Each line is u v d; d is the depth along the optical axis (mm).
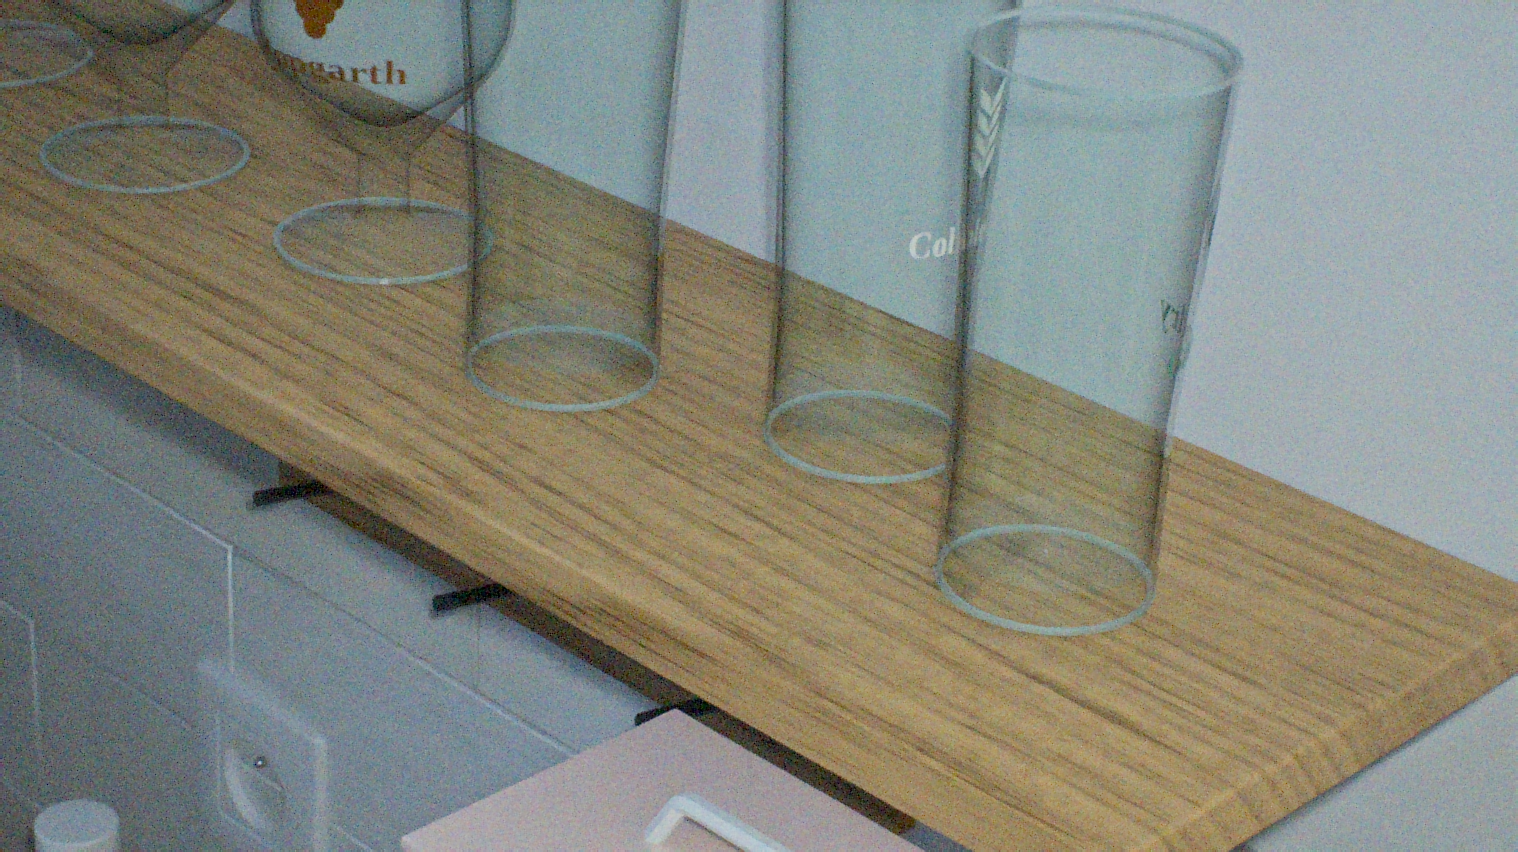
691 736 816
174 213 949
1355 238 785
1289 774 694
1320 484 816
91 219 940
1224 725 702
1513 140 744
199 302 888
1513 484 772
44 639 1341
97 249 919
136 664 1288
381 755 1172
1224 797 676
